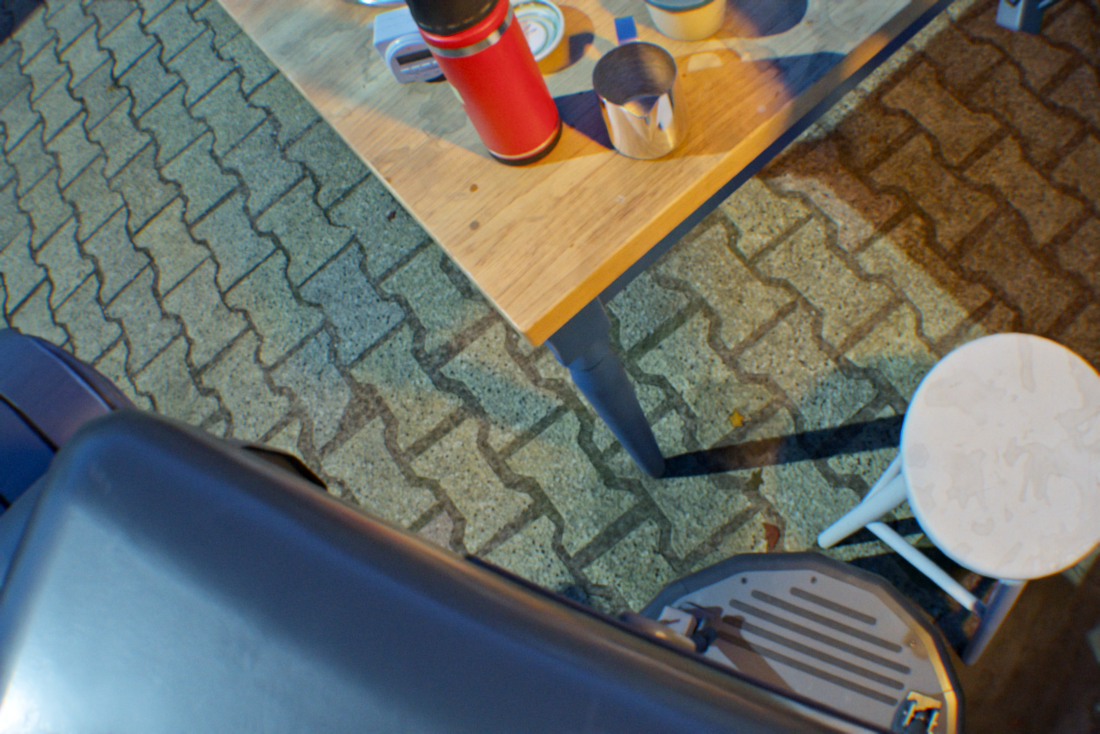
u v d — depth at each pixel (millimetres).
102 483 134
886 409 1445
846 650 1106
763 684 141
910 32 947
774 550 1422
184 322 1883
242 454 146
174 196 2021
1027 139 1529
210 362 1829
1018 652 1261
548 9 888
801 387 1496
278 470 146
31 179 2218
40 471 203
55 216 2130
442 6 639
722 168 808
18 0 2613
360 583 120
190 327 1873
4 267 2130
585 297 818
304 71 973
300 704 113
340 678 113
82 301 1995
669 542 1471
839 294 1530
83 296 2000
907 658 1081
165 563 126
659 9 804
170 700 118
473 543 1554
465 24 659
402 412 1670
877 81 1646
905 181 1565
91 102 2250
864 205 1571
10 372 213
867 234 1552
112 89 2240
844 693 1089
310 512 131
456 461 1611
